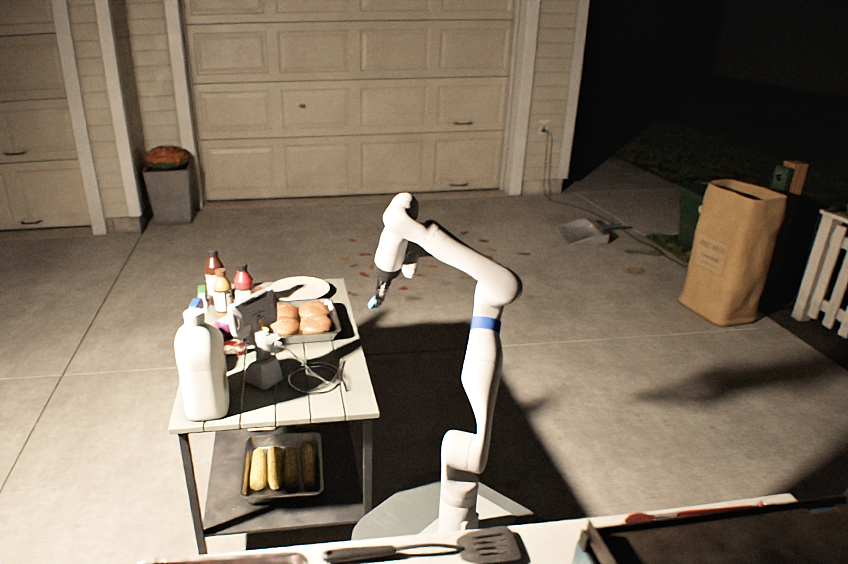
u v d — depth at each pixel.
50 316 3.633
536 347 3.245
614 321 3.499
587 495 2.265
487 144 5.790
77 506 2.239
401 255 1.639
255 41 5.180
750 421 2.643
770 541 0.906
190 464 1.698
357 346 1.983
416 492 1.853
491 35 5.367
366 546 1.071
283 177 5.710
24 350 3.273
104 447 2.543
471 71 5.482
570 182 6.211
